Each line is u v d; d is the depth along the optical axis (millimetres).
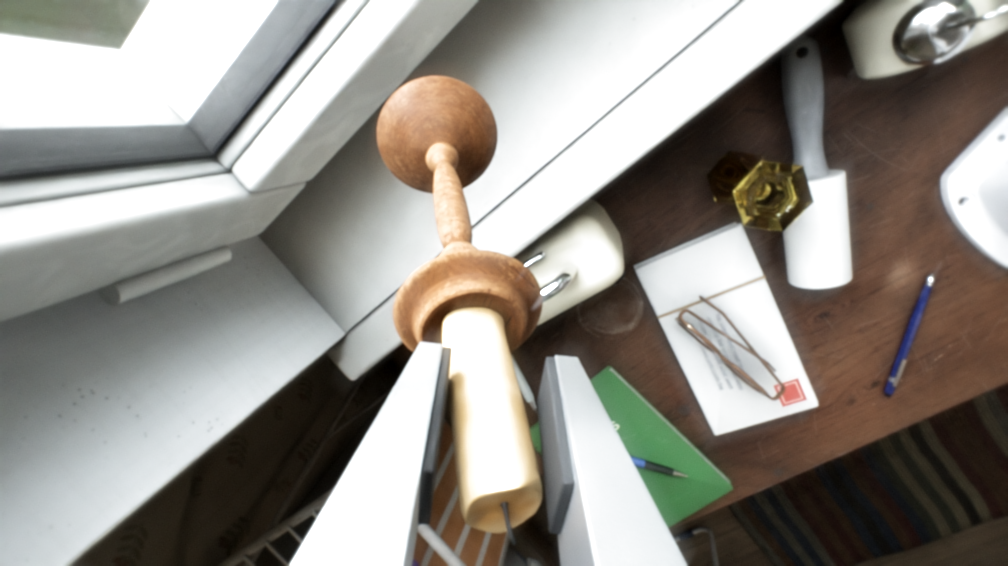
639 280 523
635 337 544
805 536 1536
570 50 321
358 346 432
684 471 571
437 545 646
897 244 459
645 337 542
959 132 422
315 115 260
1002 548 1419
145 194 229
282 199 330
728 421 538
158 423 271
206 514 982
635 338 544
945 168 432
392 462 72
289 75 255
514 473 83
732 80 308
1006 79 404
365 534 61
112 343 278
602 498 71
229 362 327
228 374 322
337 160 381
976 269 452
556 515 79
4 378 231
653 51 311
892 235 458
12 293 194
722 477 562
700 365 524
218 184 270
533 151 347
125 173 227
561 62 325
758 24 295
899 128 430
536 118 339
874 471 1423
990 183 409
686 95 315
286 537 1076
